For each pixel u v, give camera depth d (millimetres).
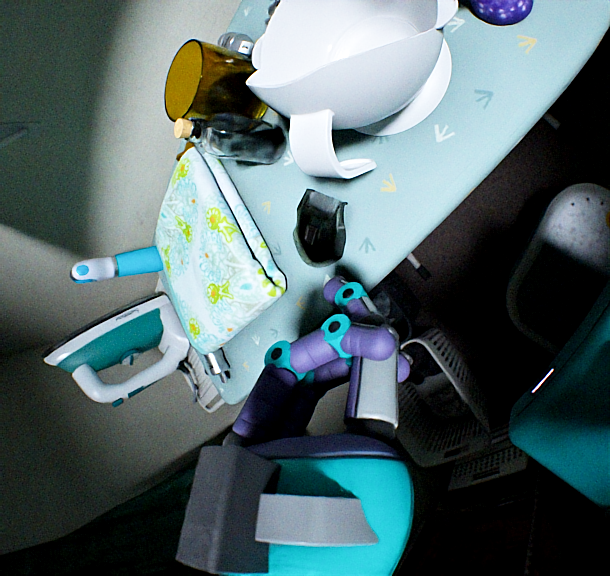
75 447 461
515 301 606
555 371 233
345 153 207
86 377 390
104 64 238
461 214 866
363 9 141
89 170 339
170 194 326
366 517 56
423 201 176
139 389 443
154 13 222
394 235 195
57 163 294
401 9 126
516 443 247
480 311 879
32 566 217
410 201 182
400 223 190
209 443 643
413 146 171
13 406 421
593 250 451
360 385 94
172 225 344
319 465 69
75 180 334
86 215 394
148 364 688
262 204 281
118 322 458
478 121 139
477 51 124
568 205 475
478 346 900
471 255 870
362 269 219
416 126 166
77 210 375
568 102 534
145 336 483
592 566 457
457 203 172
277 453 78
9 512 286
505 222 771
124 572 300
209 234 281
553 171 629
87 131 292
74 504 384
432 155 164
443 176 163
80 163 320
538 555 371
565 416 205
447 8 81
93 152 322
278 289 256
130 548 339
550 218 514
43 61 185
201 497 54
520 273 589
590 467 180
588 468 182
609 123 462
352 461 68
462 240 882
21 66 170
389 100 114
